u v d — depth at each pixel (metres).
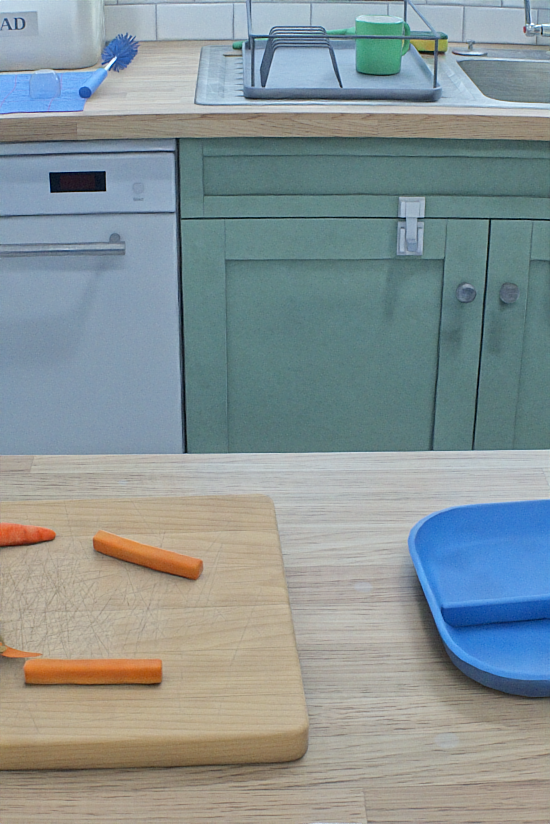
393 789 0.648
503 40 2.493
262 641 0.728
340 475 0.943
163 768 0.663
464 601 0.765
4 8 2.187
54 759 0.654
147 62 2.291
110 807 0.635
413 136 1.958
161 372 2.162
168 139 1.982
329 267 2.105
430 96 2.014
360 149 2.007
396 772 0.660
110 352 2.143
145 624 0.742
